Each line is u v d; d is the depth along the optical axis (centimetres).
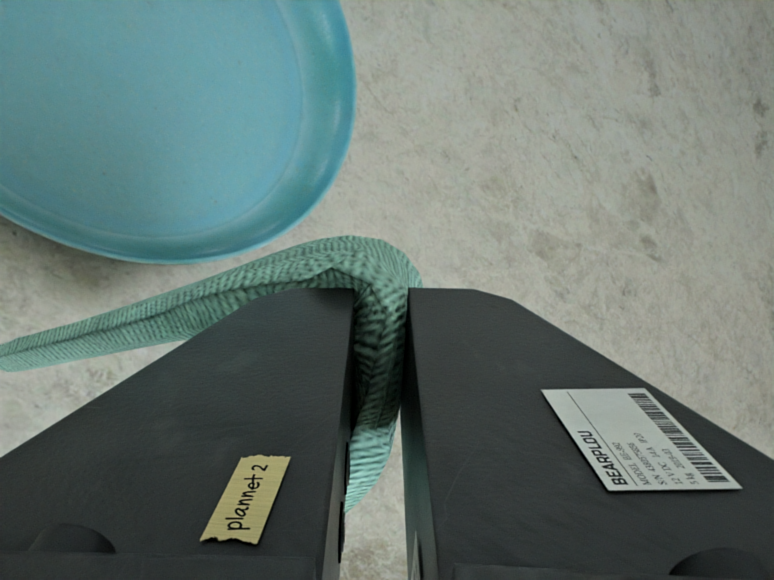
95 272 31.3
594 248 49.8
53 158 29.5
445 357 7.7
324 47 35.0
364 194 38.9
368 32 38.4
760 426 64.0
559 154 47.3
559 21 46.5
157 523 5.1
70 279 30.7
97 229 30.6
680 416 6.4
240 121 33.9
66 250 30.6
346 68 34.7
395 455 41.2
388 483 41.0
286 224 33.4
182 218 32.7
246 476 5.6
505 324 8.5
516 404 6.6
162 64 31.7
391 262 13.3
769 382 64.4
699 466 5.6
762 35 60.2
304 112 35.7
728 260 59.4
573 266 48.7
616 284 51.4
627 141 51.1
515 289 45.8
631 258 52.2
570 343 8.0
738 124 59.0
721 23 56.7
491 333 8.3
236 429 6.4
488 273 44.4
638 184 52.1
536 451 5.9
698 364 57.9
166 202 32.2
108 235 30.7
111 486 5.6
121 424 6.6
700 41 55.3
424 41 40.5
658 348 54.7
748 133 59.9
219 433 6.3
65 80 29.5
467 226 43.2
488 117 43.6
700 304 57.5
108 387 31.9
